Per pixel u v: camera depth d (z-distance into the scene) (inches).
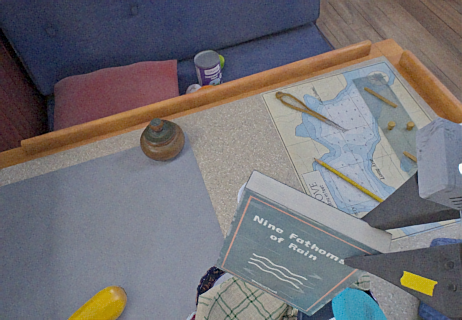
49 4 43.34
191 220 27.24
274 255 13.92
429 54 76.66
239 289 21.36
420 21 82.56
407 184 10.95
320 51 52.98
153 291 24.63
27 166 31.50
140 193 28.97
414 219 10.57
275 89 34.06
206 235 26.47
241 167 29.54
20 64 49.07
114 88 43.95
